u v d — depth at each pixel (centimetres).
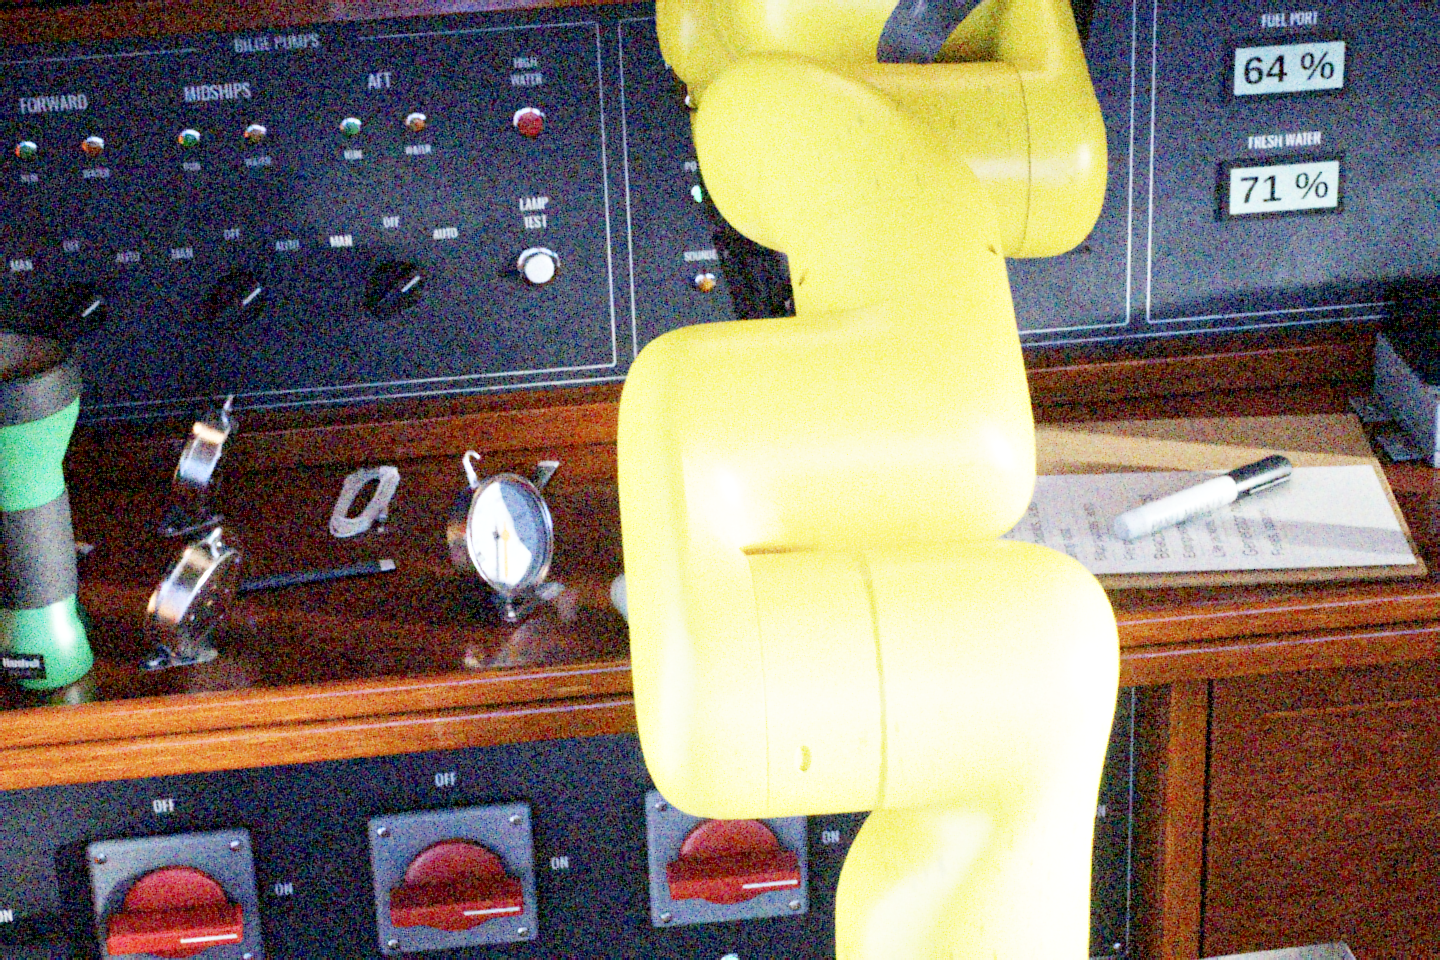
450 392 202.9
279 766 180.7
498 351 202.1
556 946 188.0
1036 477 196.4
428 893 182.0
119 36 185.7
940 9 139.7
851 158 125.3
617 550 190.1
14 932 183.0
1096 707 112.4
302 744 172.4
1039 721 111.5
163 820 181.2
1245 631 177.1
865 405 117.5
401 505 196.8
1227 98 201.0
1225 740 182.0
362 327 200.3
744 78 131.0
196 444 191.3
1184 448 199.6
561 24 193.8
